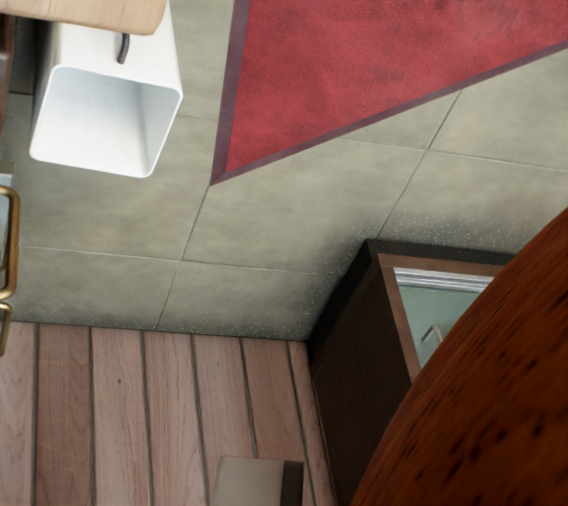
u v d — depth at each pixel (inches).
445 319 71.18
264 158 61.73
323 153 62.26
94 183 61.58
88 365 70.46
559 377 2.02
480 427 2.16
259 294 72.65
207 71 55.95
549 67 59.19
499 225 70.19
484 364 2.33
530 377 2.11
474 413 2.22
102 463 65.72
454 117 61.35
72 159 46.87
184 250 67.80
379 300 65.09
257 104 58.09
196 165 61.56
